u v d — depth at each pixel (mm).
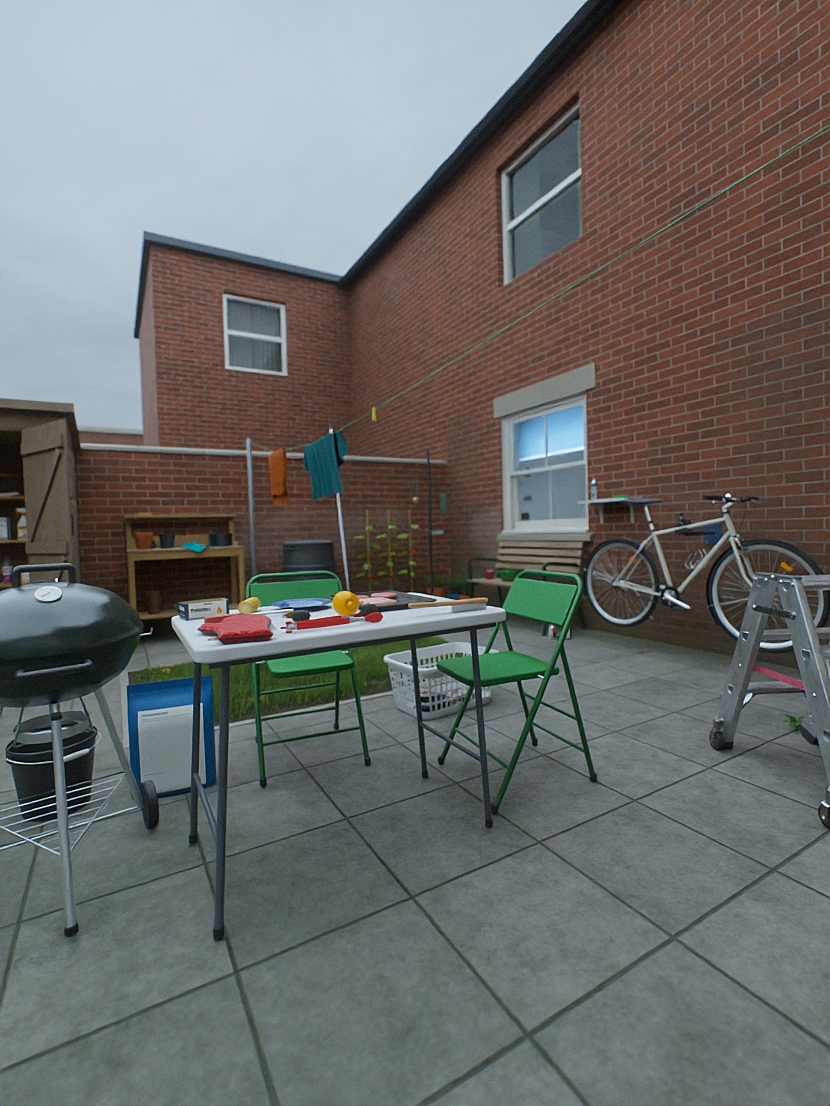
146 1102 893
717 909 1305
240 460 5515
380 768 2144
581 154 4711
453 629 1544
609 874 1451
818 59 3131
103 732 2622
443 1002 1071
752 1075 907
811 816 1700
